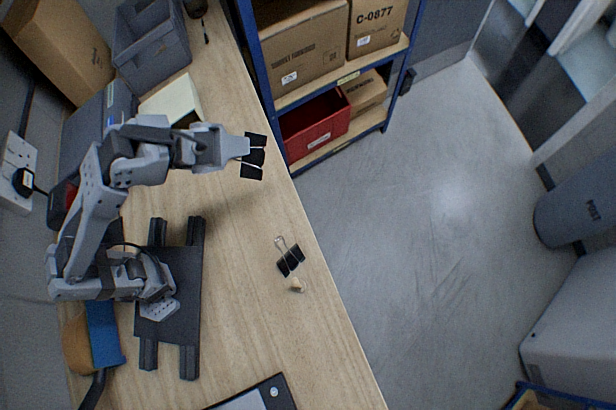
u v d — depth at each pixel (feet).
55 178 1.504
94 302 1.281
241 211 1.662
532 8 6.102
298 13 2.380
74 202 0.649
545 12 5.422
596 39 6.262
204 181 1.751
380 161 4.952
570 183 3.214
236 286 1.511
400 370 3.747
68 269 0.612
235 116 1.908
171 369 1.357
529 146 4.852
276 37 2.345
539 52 5.865
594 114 2.827
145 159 0.641
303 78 2.999
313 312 1.439
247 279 1.521
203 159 0.781
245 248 1.583
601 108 2.653
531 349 3.135
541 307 3.735
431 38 4.372
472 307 3.940
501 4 6.612
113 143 0.584
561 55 5.850
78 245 0.606
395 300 4.124
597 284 2.685
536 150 4.807
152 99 1.786
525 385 3.111
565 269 3.880
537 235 4.195
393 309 4.080
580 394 2.075
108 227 1.632
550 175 4.273
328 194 4.807
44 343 0.990
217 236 1.618
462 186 4.672
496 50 5.860
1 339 0.704
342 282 4.291
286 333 1.409
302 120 4.792
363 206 4.690
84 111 1.480
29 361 0.835
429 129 5.121
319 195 4.813
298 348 1.378
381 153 5.006
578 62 5.766
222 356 1.380
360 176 4.879
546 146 4.148
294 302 1.464
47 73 1.360
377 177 4.851
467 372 3.591
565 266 3.900
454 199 4.601
